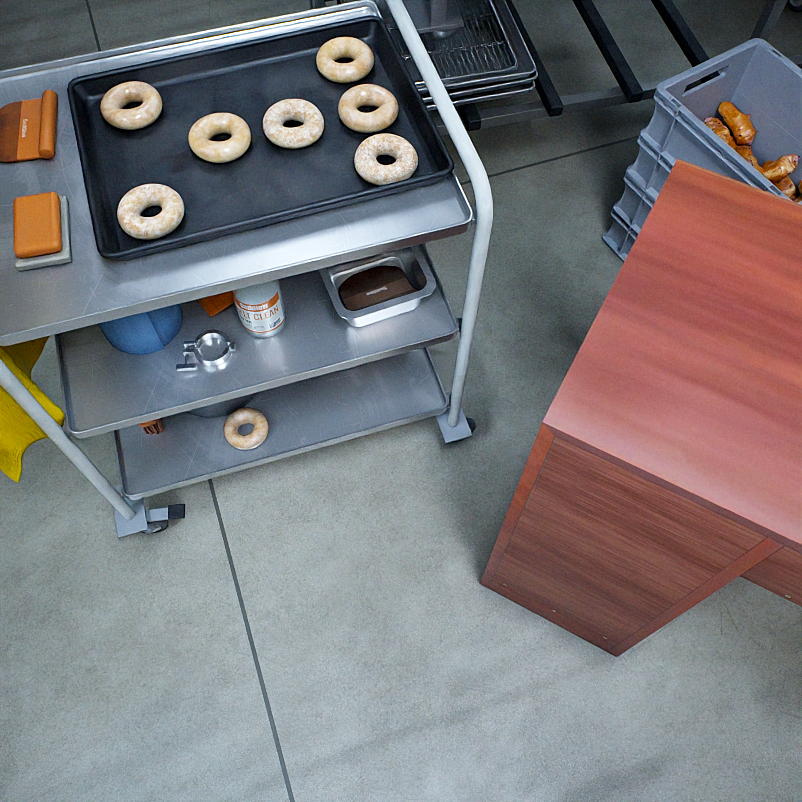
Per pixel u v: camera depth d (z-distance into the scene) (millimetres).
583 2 1962
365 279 1358
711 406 921
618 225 1936
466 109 1779
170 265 1035
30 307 1002
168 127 1152
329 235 1060
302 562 1596
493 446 1722
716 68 1635
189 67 1193
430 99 1730
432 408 1565
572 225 2023
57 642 1518
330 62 1179
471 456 1711
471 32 1828
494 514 1647
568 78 2287
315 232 1063
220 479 1682
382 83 1199
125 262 1037
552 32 2384
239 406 1546
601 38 1899
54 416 1194
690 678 1493
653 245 1035
